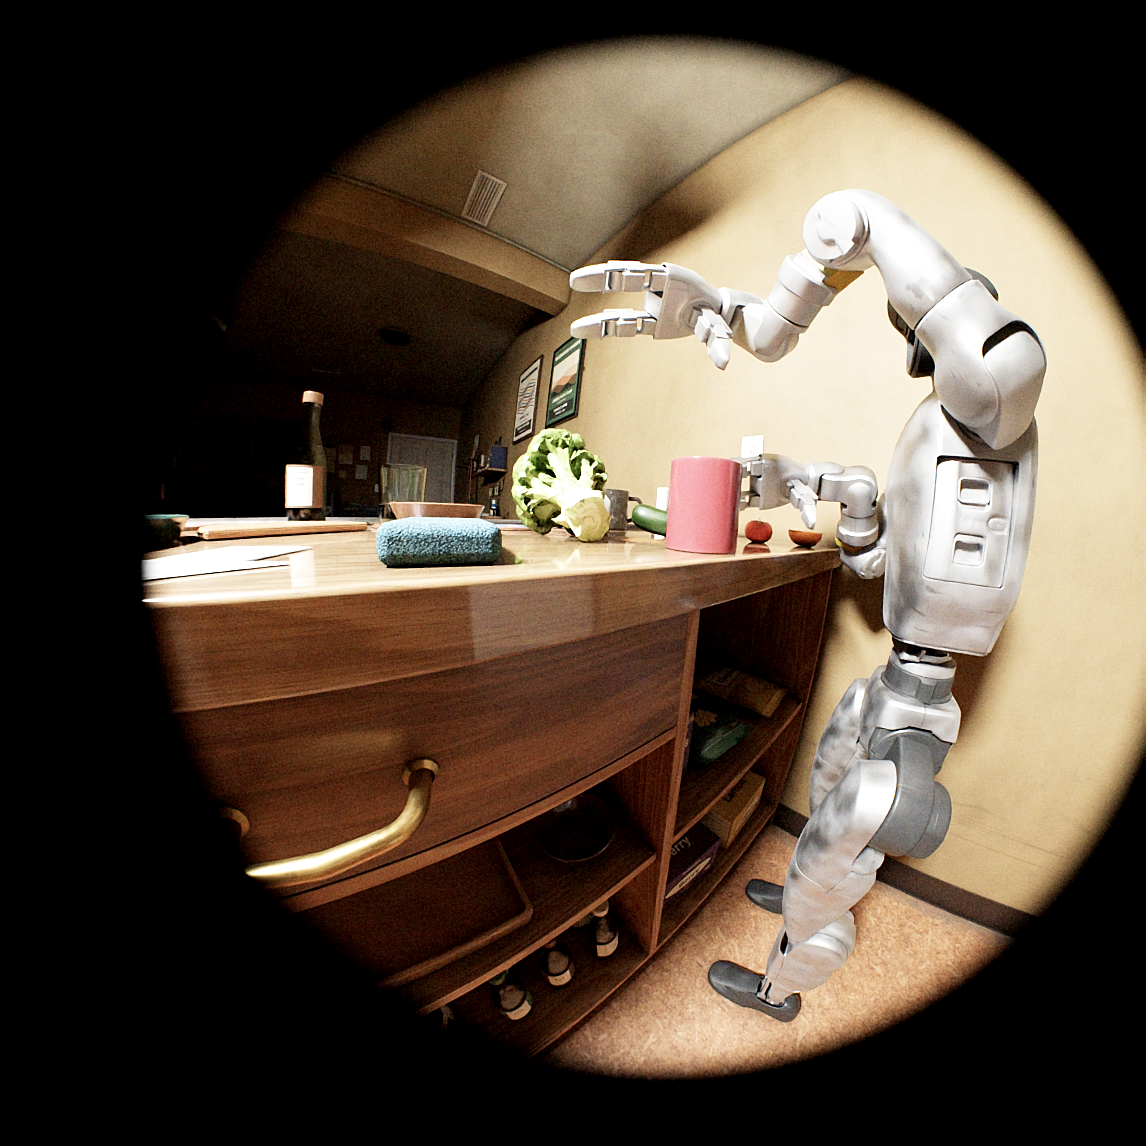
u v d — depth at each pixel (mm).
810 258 230
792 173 611
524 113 573
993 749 423
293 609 73
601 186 964
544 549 246
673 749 300
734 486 303
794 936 264
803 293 238
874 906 475
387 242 884
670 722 282
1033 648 389
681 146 759
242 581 69
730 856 610
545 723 180
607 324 299
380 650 98
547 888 259
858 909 477
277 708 76
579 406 1502
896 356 545
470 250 1137
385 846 78
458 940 171
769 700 676
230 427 1885
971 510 217
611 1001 313
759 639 821
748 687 706
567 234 1259
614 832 327
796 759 758
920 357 270
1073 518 336
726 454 900
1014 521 194
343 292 1313
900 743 267
